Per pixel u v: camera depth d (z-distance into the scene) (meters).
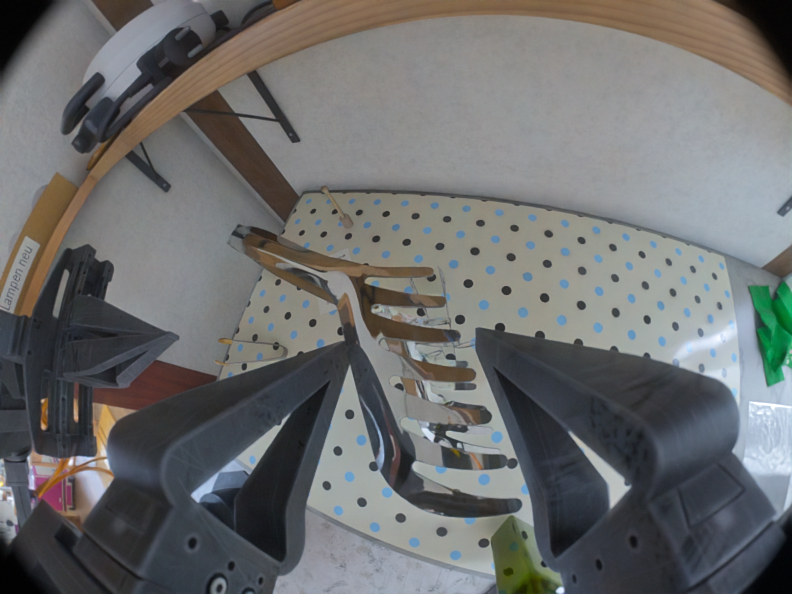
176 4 0.110
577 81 0.210
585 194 0.362
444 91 0.293
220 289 0.648
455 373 0.080
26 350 0.068
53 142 0.180
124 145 0.134
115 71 0.110
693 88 0.129
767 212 0.160
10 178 0.125
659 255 0.328
